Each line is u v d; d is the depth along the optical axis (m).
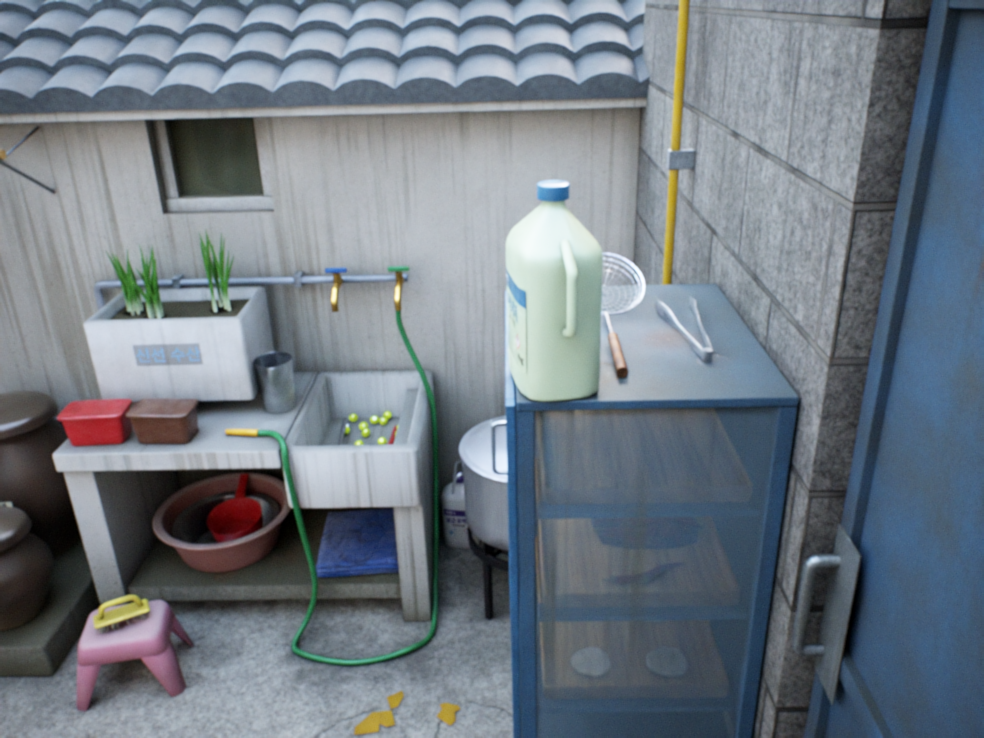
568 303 1.072
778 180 1.245
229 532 2.866
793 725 1.320
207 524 2.906
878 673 1.070
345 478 2.416
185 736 2.279
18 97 2.388
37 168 2.614
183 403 2.444
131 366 2.505
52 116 2.441
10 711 2.376
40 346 2.865
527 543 1.266
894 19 0.895
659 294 1.564
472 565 2.929
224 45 2.552
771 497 1.228
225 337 2.468
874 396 1.032
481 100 2.398
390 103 2.405
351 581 2.648
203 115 2.436
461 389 2.916
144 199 2.651
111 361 2.497
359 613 2.716
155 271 2.502
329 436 2.802
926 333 0.930
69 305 2.802
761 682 1.381
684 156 1.800
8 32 2.613
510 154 2.581
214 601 2.789
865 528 1.102
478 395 2.925
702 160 1.728
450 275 2.744
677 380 1.219
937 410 0.909
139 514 2.750
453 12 2.645
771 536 1.256
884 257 1.004
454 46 2.512
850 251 1.001
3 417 2.612
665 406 1.168
